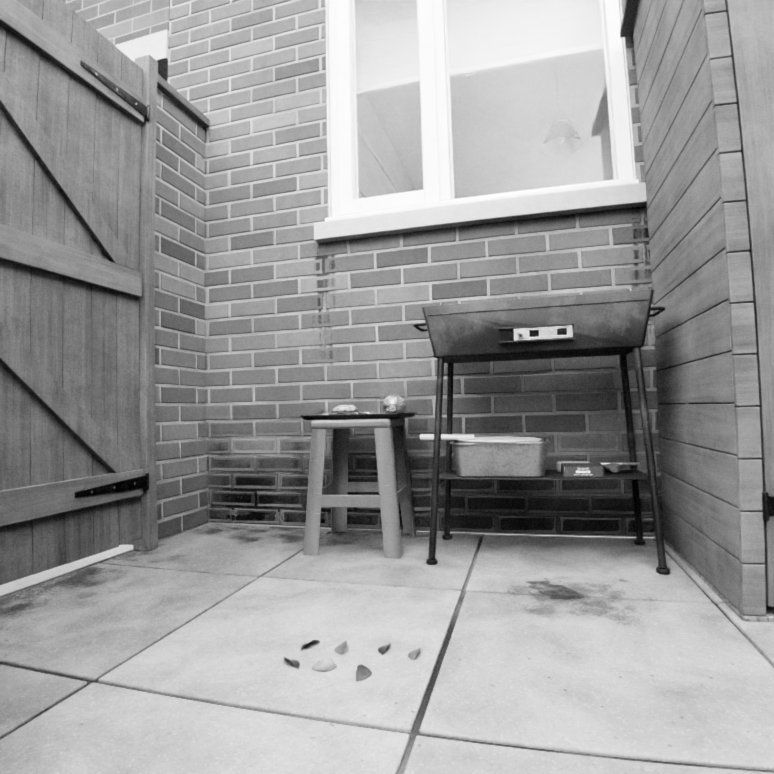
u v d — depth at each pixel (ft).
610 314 4.711
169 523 6.385
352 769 2.116
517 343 4.968
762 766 2.004
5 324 4.220
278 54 7.114
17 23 4.247
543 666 2.950
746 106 3.470
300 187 6.955
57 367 4.715
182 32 7.584
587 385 5.923
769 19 3.436
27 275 4.431
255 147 7.162
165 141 6.524
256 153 7.152
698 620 3.464
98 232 5.159
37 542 4.430
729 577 3.635
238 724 2.450
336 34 6.951
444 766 2.123
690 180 4.159
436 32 6.624
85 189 5.074
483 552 5.385
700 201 3.956
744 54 3.478
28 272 4.441
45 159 4.552
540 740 2.272
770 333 3.402
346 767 2.129
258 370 7.042
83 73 4.969
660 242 5.194
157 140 6.386
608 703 2.537
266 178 7.103
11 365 4.203
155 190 6.329
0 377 4.163
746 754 2.079
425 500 6.379
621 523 5.775
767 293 3.412
